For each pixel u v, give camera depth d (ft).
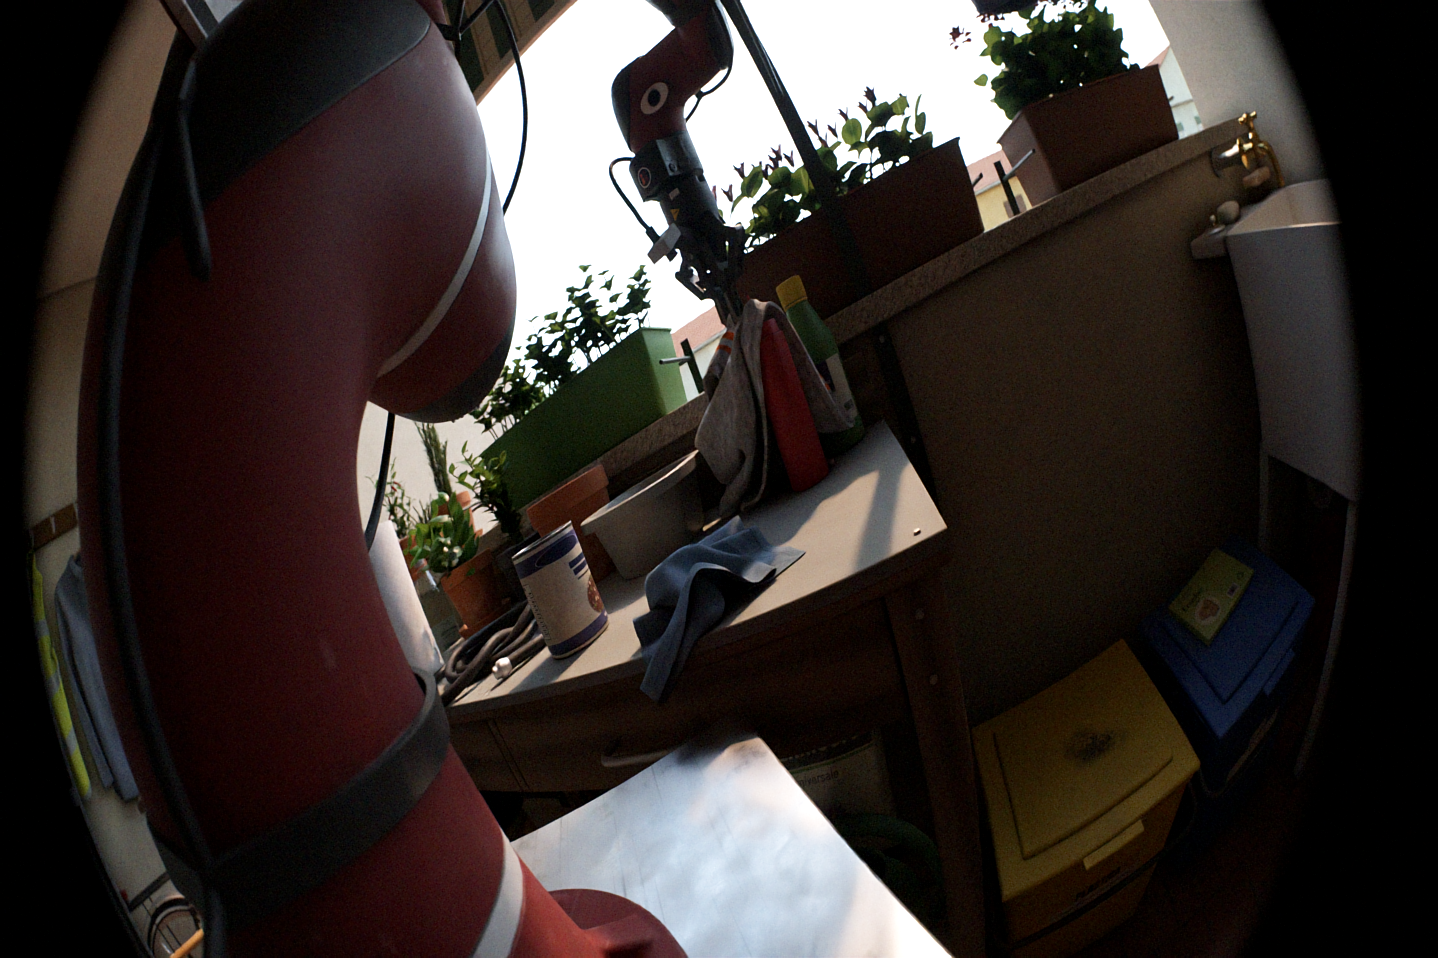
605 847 0.801
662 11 1.381
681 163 1.779
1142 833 0.788
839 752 2.284
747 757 0.884
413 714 0.349
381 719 0.292
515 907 0.356
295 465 0.240
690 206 1.830
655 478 2.512
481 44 3.398
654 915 0.593
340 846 0.200
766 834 0.665
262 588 0.197
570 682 1.265
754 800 0.757
